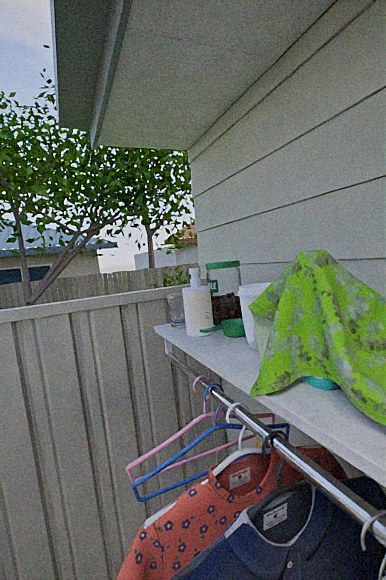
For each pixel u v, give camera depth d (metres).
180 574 0.417
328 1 0.627
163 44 0.696
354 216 0.661
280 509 0.505
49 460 1.140
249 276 1.076
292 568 0.479
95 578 1.240
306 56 0.713
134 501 1.286
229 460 0.571
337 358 0.340
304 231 0.802
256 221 0.996
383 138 0.580
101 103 0.894
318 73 0.697
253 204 0.988
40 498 1.136
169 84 0.863
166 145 1.315
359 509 0.327
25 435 1.102
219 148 1.146
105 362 1.200
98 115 0.971
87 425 1.205
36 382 1.105
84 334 1.161
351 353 0.346
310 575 0.496
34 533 1.135
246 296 0.610
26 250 7.889
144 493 1.316
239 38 0.708
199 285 0.790
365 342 0.399
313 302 0.411
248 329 0.632
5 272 8.228
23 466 1.105
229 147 1.079
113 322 1.203
